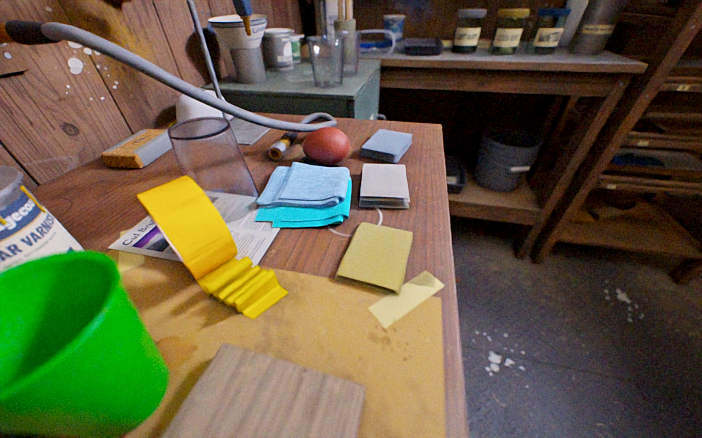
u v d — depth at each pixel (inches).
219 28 24.17
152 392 6.82
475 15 36.04
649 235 50.32
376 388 7.57
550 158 59.70
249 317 9.31
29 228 9.32
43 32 10.50
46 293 6.19
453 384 7.63
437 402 7.29
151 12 21.93
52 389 4.50
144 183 16.20
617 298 48.27
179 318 9.32
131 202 14.71
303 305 9.64
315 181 14.80
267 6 37.62
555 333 43.53
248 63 26.73
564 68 33.96
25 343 6.08
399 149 17.56
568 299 48.27
